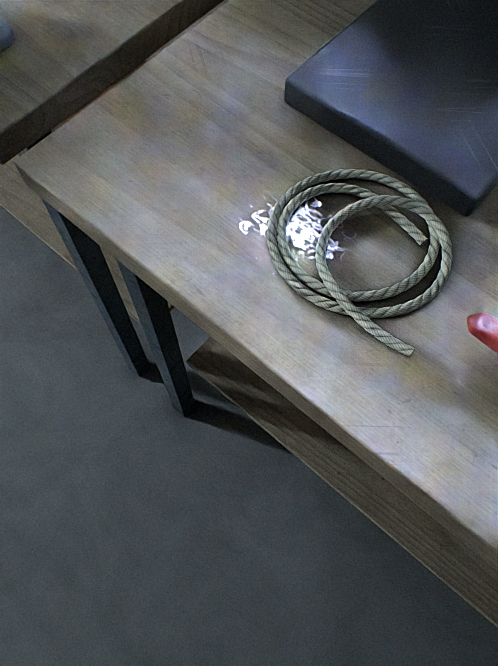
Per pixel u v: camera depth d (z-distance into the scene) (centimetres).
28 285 156.9
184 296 53.5
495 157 56.1
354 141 60.1
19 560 127.7
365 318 50.9
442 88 59.9
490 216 57.4
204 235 56.4
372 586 125.6
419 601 124.4
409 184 59.0
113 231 56.5
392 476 48.3
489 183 54.9
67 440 139.0
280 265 53.8
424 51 62.2
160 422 140.9
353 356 51.0
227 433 139.8
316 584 125.7
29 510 132.1
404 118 58.1
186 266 54.9
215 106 63.5
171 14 70.6
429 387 49.8
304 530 130.4
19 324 151.9
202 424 140.7
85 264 96.6
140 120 62.6
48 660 119.6
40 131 66.0
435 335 51.9
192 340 150.1
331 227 55.6
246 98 64.0
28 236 163.5
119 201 58.1
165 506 132.6
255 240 56.1
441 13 64.7
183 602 124.2
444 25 63.9
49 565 127.3
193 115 62.9
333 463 118.8
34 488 134.2
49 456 137.3
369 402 49.3
